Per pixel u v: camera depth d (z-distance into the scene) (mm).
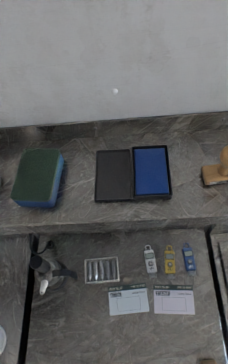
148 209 425
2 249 1002
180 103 434
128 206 430
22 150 497
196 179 443
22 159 449
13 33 322
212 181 422
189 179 444
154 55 354
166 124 471
